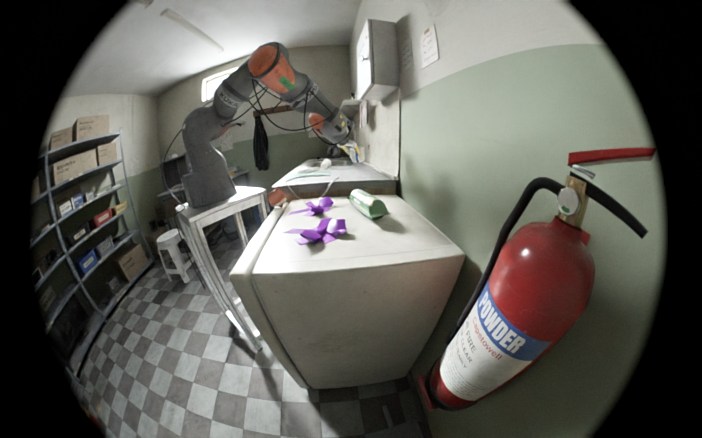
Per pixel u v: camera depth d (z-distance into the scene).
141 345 0.612
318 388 0.694
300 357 0.506
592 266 0.062
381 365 0.603
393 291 0.396
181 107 1.631
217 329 0.991
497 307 0.147
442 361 0.254
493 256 0.215
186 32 0.504
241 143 2.142
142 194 1.603
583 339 0.073
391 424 0.503
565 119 0.098
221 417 0.456
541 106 0.133
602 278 0.067
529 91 0.142
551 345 0.086
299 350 0.482
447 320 0.492
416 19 0.331
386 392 0.697
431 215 0.590
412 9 0.313
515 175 0.239
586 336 0.069
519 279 0.122
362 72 0.729
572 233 0.087
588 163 0.058
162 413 0.282
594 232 0.088
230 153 2.175
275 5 0.669
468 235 0.406
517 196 0.243
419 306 0.439
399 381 0.747
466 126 0.345
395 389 0.707
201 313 1.089
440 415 0.406
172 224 2.057
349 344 0.487
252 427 0.462
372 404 0.642
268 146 2.232
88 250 0.528
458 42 0.239
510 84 0.175
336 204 0.709
